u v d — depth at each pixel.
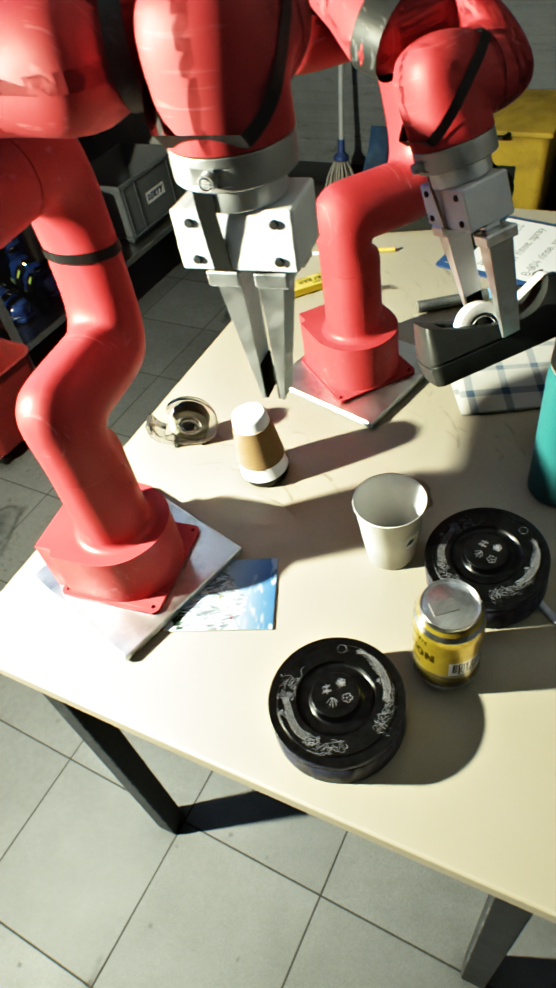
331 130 3.099
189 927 1.190
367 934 1.148
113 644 0.735
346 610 0.741
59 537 0.752
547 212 1.300
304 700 0.633
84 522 0.699
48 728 1.490
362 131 3.035
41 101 0.368
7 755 1.458
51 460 0.630
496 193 0.610
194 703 0.688
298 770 0.627
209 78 0.337
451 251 0.698
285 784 0.620
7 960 1.189
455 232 0.689
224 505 0.873
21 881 1.277
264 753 0.643
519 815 0.576
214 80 0.337
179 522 0.846
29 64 0.355
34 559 0.851
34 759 1.444
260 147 0.367
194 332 2.517
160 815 1.216
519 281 1.140
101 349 0.642
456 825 0.577
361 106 2.958
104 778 1.396
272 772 0.629
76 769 1.417
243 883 1.228
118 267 0.628
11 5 0.353
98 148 2.884
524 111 2.430
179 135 0.365
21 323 2.279
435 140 0.581
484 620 0.596
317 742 0.600
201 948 1.165
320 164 3.244
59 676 0.729
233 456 0.934
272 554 0.808
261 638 0.730
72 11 0.351
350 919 1.167
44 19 0.348
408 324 1.098
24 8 0.350
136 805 1.349
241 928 1.179
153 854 1.281
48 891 1.259
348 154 3.144
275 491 0.878
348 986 1.102
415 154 0.616
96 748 1.002
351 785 0.612
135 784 1.103
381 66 0.615
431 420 0.933
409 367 0.993
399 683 0.630
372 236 0.839
